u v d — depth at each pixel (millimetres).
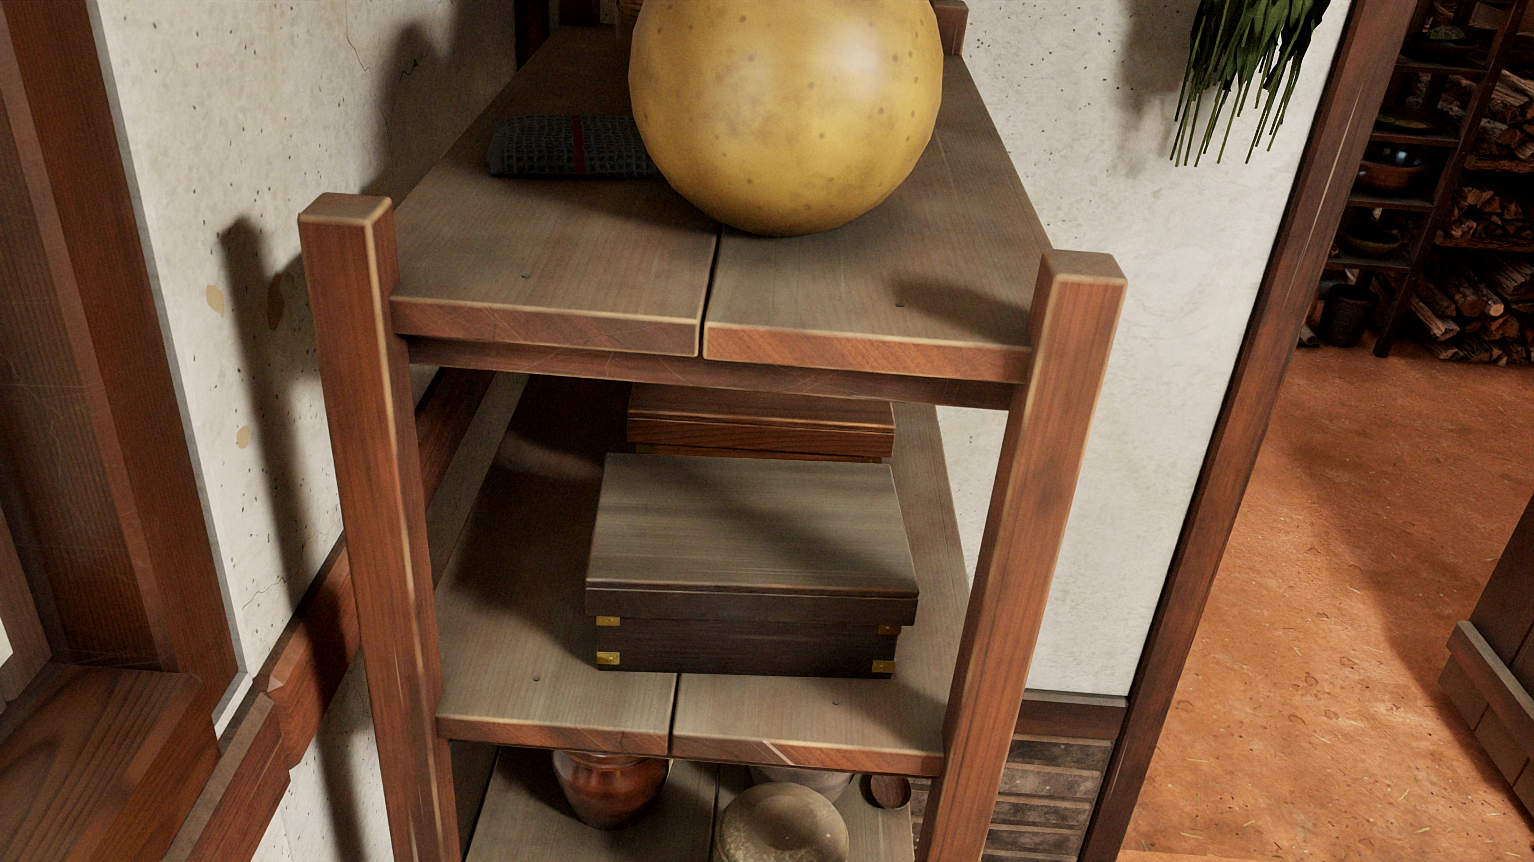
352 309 620
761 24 627
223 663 708
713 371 678
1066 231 1444
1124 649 1797
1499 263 4239
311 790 860
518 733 803
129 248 569
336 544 872
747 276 688
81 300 532
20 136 487
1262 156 1384
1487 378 4158
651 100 675
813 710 825
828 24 628
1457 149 3842
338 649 852
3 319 532
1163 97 1353
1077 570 1721
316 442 817
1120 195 1417
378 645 747
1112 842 2008
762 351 638
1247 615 2892
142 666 644
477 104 1175
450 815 865
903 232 768
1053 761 1924
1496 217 4047
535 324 637
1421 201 3982
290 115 731
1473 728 2542
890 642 838
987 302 679
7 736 591
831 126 644
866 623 817
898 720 822
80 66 518
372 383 644
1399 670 2751
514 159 804
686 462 924
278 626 775
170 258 599
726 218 715
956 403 683
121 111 550
